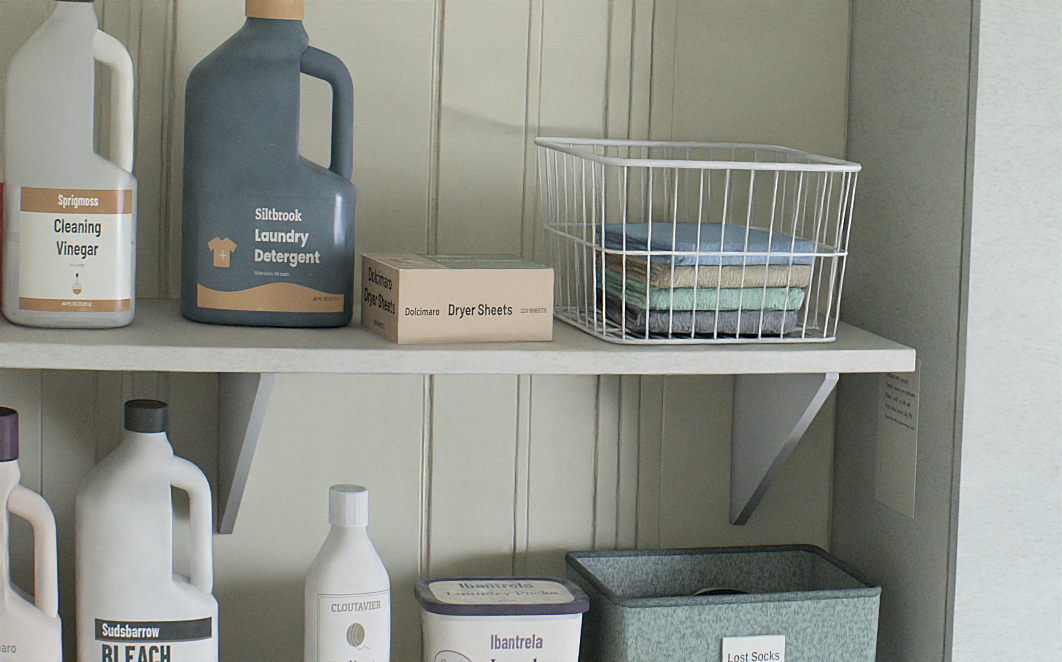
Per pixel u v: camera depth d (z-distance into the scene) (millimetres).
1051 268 2503
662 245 2417
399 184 2514
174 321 2264
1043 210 2495
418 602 2542
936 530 2510
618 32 2616
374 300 2313
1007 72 2469
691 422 2674
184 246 2279
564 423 2608
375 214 2503
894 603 2599
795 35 2709
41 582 2161
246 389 2270
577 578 2502
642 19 2627
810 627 2461
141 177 2388
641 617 2381
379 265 2301
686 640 2403
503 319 2314
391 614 2528
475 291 2296
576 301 2608
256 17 2291
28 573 2348
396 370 2219
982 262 2466
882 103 2658
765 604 2438
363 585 2279
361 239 2497
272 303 2278
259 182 2269
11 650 2124
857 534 2692
